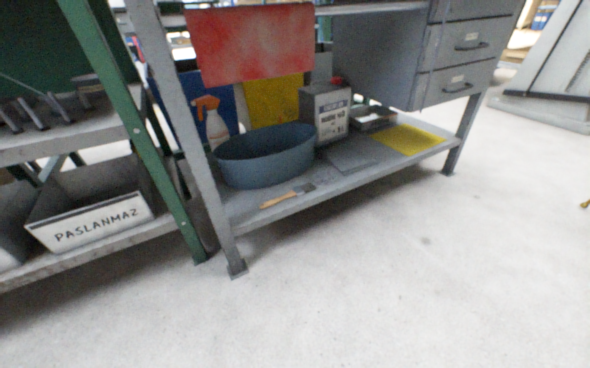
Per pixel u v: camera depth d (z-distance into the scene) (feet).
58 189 2.423
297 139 3.268
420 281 2.455
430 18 2.098
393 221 3.137
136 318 2.281
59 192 2.420
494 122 5.438
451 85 2.683
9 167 2.823
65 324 2.265
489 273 2.492
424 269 2.562
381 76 2.776
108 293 2.498
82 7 1.317
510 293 2.317
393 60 2.563
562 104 4.989
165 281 2.581
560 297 2.266
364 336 2.074
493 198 3.408
